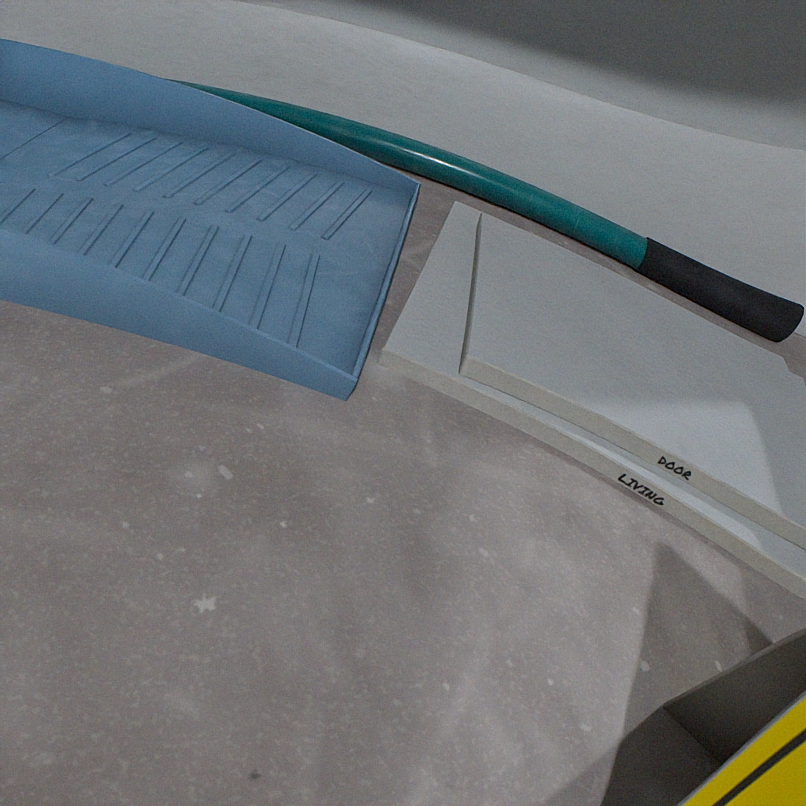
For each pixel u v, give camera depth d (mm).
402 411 314
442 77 429
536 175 453
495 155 459
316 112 476
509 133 437
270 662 243
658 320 352
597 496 292
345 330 345
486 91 420
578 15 356
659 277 420
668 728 228
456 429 310
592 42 363
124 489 283
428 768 223
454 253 386
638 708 233
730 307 401
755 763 141
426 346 327
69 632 248
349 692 237
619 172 411
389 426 308
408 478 291
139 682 238
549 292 350
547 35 372
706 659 245
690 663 244
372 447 300
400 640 249
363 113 488
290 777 221
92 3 494
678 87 359
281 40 463
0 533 270
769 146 358
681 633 252
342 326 347
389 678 240
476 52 406
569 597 260
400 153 463
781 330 391
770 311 387
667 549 277
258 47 476
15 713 232
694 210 400
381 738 228
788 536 269
